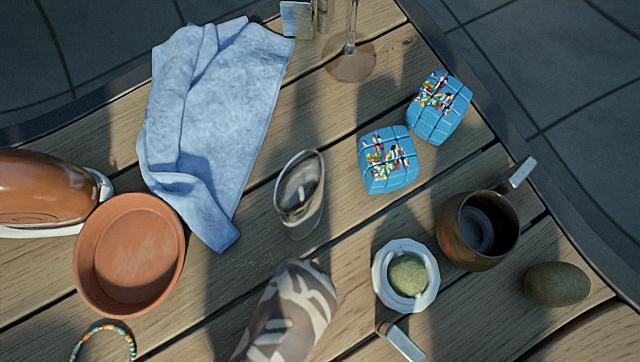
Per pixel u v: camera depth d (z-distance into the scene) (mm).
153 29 1343
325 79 408
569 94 1228
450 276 336
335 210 359
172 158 361
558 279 289
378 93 401
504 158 373
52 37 1338
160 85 391
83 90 1262
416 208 357
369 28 429
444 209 325
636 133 1174
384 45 421
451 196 361
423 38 428
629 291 330
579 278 289
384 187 330
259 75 393
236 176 368
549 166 1141
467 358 313
